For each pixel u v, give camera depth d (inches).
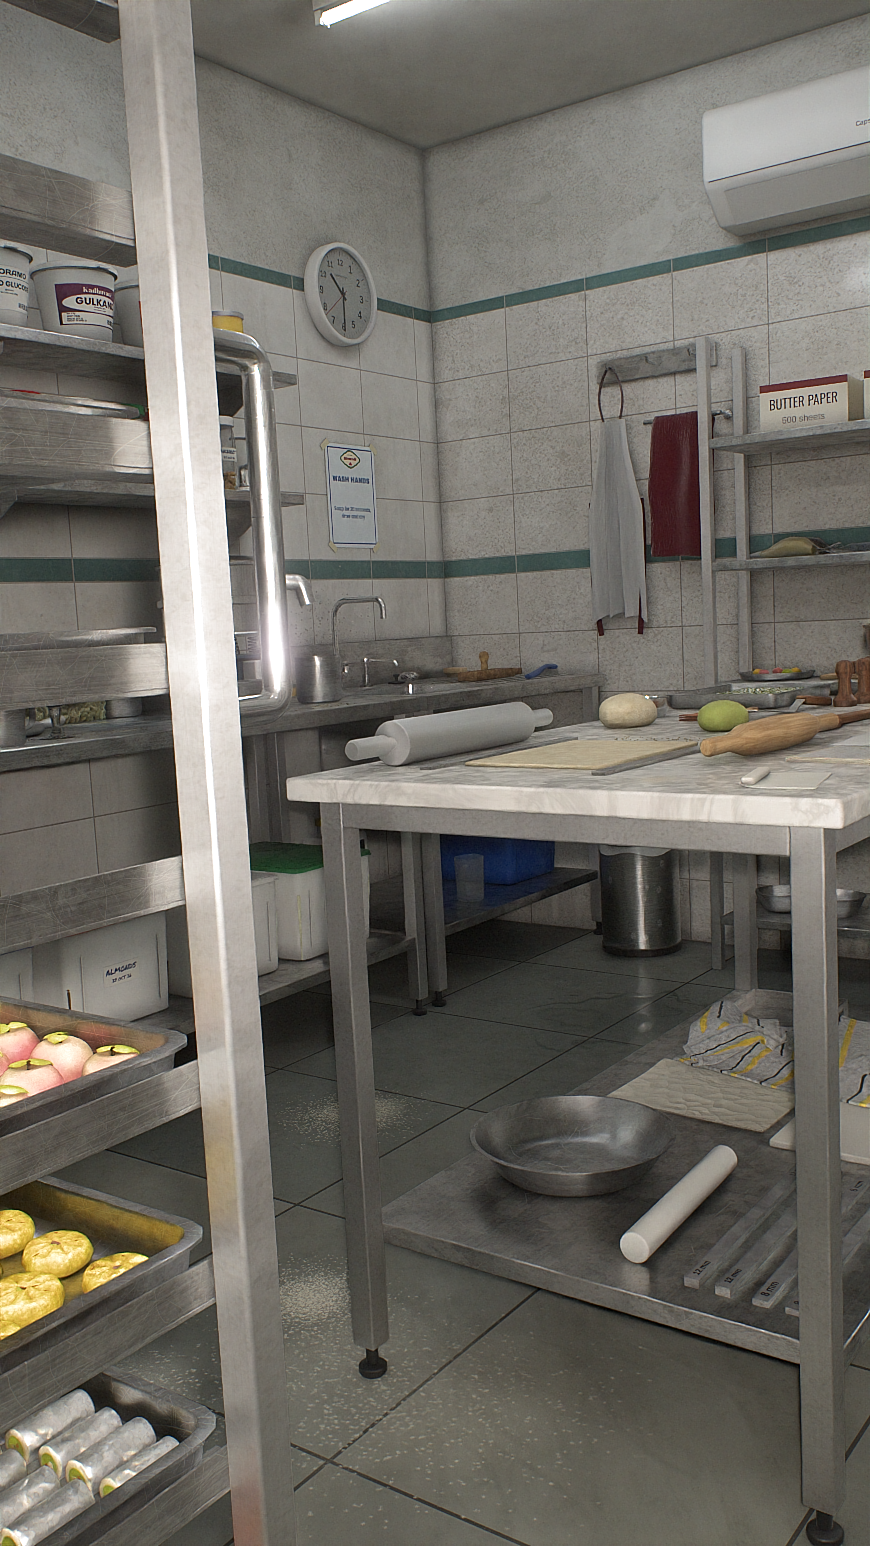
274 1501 27.37
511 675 171.85
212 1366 76.54
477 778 66.19
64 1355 24.13
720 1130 84.89
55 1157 23.84
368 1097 72.87
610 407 165.25
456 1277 85.41
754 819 55.38
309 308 159.00
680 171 156.11
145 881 25.34
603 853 162.33
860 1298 63.68
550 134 165.24
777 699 99.40
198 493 24.81
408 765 73.73
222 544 25.35
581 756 71.90
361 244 166.89
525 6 136.04
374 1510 63.42
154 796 142.11
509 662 178.74
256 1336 26.78
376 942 139.35
